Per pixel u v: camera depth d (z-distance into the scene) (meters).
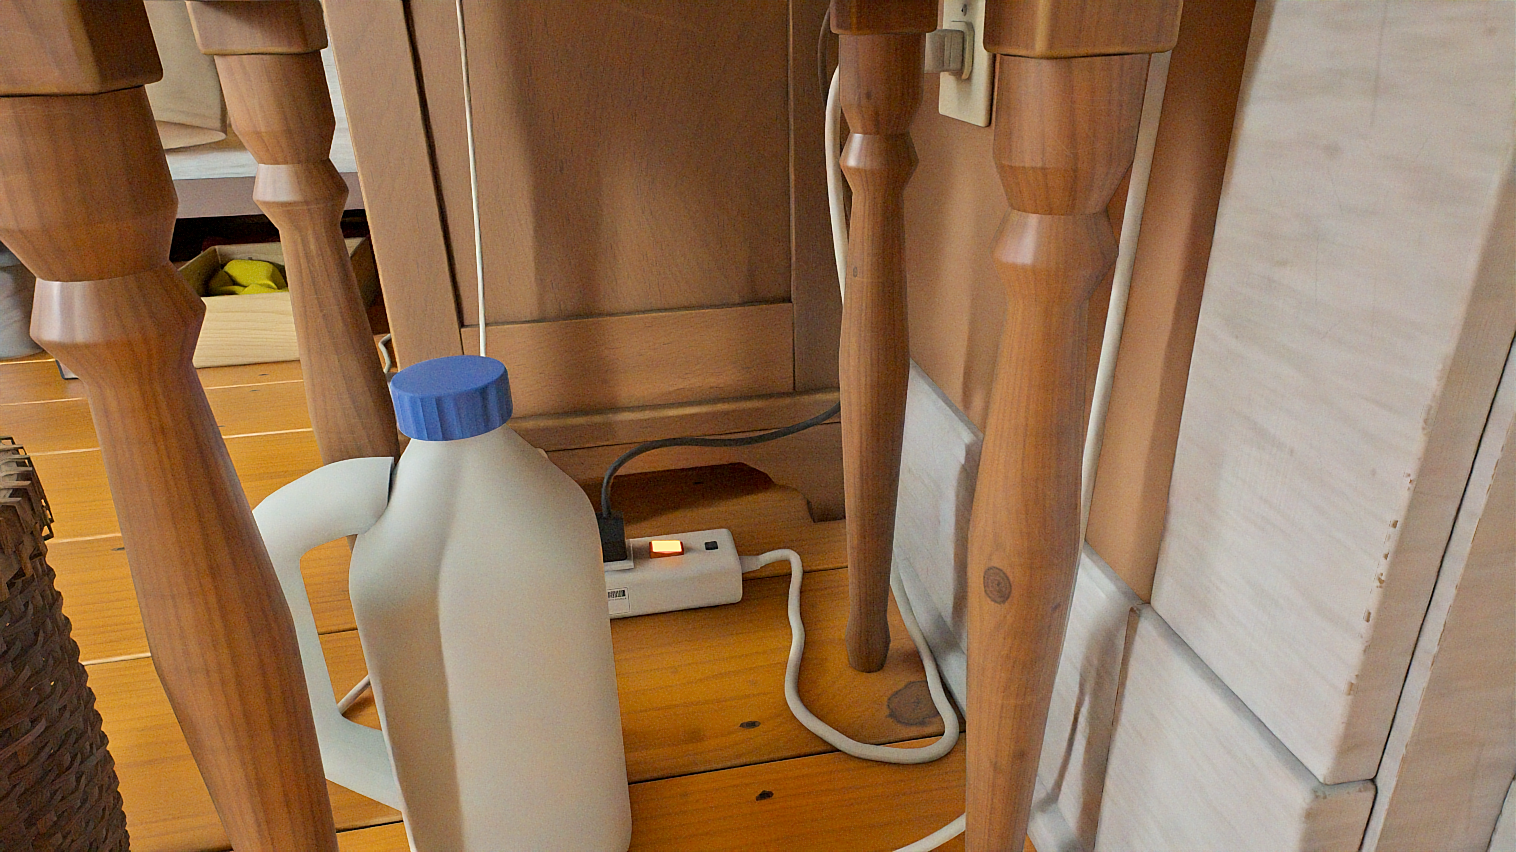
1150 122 0.322
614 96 0.631
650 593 0.651
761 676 0.603
